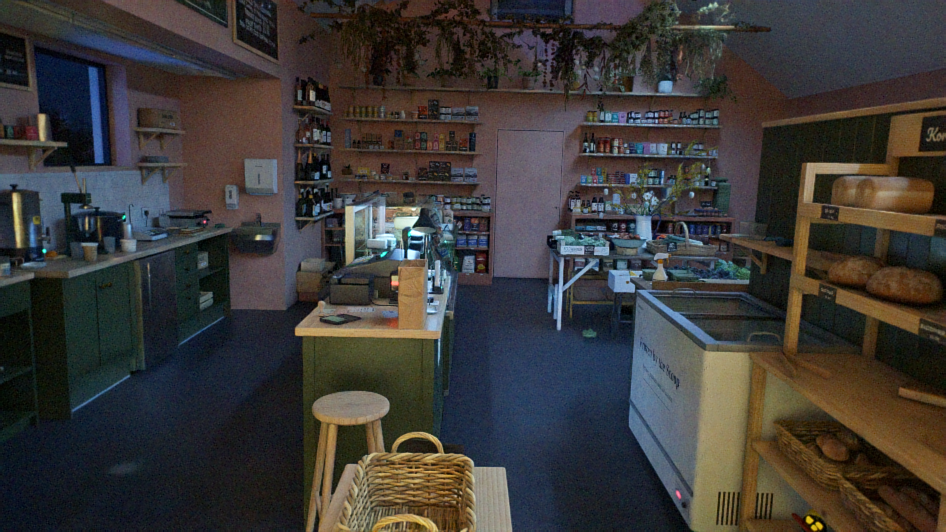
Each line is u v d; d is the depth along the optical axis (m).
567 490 3.244
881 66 6.618
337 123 8.793
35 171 4.441
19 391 3.836
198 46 4.730
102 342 4.266
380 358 2.750
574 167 8.894
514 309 7.183
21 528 2.831
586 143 8.772
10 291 3.589
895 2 5.623
